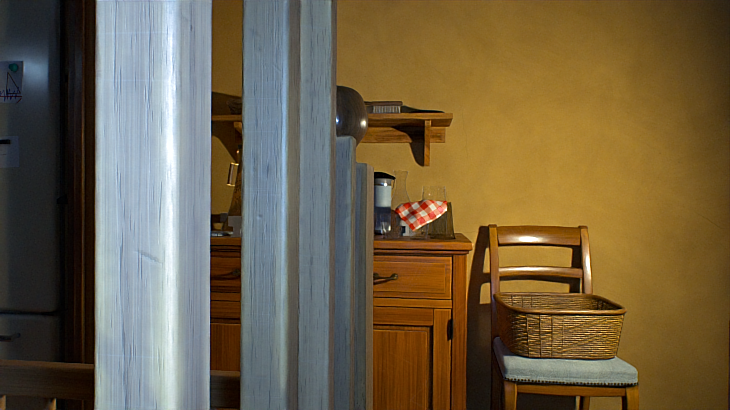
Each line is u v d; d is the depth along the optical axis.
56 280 1.845
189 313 0.134
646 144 2.203
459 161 2.298
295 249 0.245
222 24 2.420
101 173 0.127
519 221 2.270
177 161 0.127
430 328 1.846
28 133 1.829
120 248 0.127
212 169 2.435
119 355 0.128
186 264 0.132
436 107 2.307
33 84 1.825
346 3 2.349
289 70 0.231
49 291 1.830
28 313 1.870
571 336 1.781
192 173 0.135
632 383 1.733
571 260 2.246
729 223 2.168
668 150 2.193
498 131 2.276
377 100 2.338
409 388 1.851
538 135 2.256
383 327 1.866
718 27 2.164
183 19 0.129
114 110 0.127
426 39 2.308
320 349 0.336
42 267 1.830
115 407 0.128
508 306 1.827
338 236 0.440
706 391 2.187
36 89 1.824
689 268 2.189
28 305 1.838
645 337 2.214
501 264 2.282
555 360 1.789
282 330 0.231
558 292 2.254
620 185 2.218
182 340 0.130
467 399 2.307
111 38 0.127
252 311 0.232
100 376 0.128
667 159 2.194
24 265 1.838
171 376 0.127
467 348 2.304
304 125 0.335
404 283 1.840
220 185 2.431
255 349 0.232
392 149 2.333
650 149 2.202
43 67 1.819
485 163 2.285
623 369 1.741
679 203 2.191
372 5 2.335
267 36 0.230
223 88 2.424
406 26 2.318
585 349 1.786
